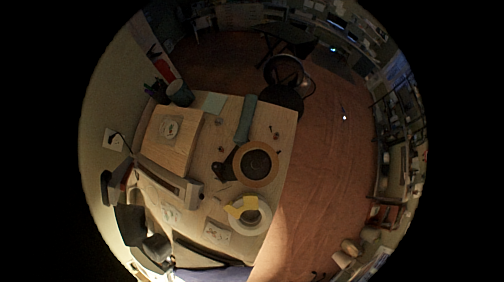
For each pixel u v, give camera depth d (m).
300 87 1.050
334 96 1.420
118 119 0.185
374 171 1.142
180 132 0.277
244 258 0.250
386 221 0.484
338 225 1.006
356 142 1.257
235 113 0.352
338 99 1.410
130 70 0.157
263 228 0.228
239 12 1.259
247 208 0.237
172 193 0.244
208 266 0.203
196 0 0.806
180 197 0.243
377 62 0.919
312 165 1.205
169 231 0.262
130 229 0.145
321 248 0.935
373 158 1.193
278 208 1.111
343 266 0.467
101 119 0.093
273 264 0.916
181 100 0.310
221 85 1.443
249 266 0.239
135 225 0.180
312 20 1.047
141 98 0.279
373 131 1.300
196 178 0.310
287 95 0.828
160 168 0.271
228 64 1.546
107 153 0.143
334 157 1.219
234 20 1.509
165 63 0.360
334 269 0.727
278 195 0.300
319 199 1.115
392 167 0.825
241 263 0.233
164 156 0.263
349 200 1.081
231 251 0.257
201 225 0.277
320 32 1.506
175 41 1.903
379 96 1.243
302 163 1.212
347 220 1.008
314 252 0.928
